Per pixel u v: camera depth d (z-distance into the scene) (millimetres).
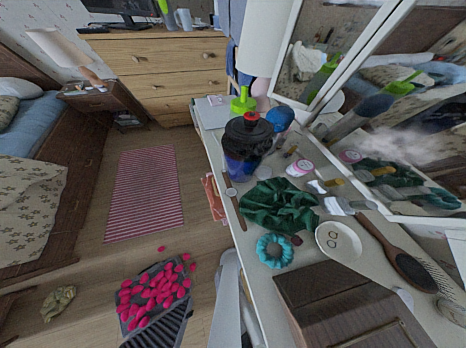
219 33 762
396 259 247
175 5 807
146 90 985
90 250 817
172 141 1384
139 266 778
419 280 226
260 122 144
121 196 1017
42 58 893
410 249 267
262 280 233
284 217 284
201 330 642
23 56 863
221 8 598
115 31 696
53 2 701
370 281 176
